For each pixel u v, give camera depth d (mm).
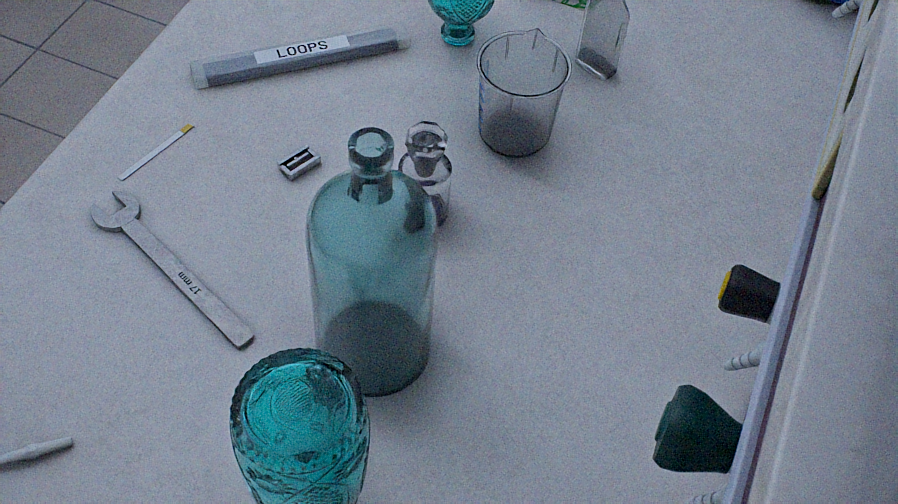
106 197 880
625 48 1035
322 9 1039
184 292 822
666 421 488
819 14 1085
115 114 937
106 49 2247
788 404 285
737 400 804
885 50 373
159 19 2314
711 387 809
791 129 983
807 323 303
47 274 831
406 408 780
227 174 904
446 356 810
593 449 771
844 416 283
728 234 902
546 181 924
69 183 887
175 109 946
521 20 1050
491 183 918
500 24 1044
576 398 795
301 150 915
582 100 988
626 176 934
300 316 823
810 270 335
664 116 982
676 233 898
